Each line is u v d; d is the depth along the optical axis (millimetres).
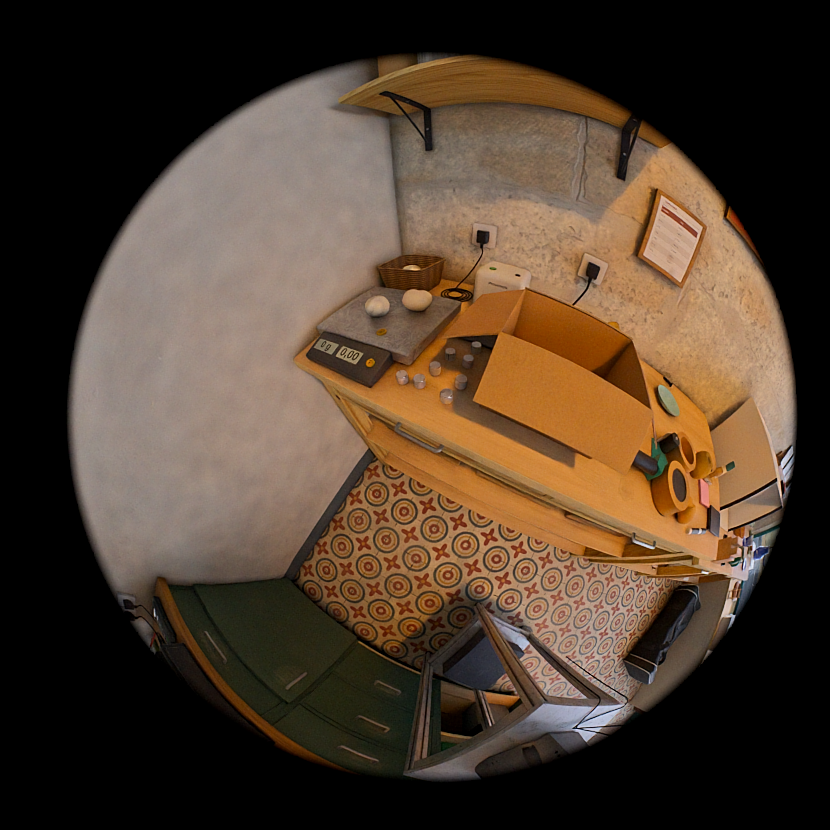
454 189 368
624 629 431
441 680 448
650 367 436
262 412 465
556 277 468
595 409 192
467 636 589
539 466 301
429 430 346
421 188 394
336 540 985
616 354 285
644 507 231
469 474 746
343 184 282
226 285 225
